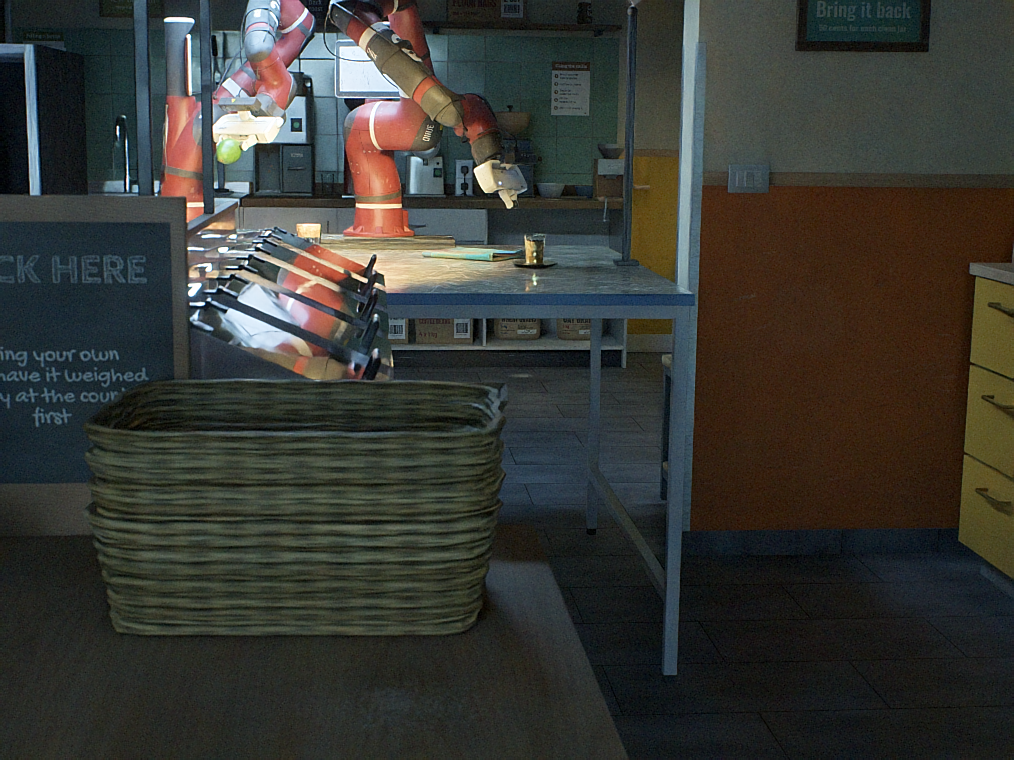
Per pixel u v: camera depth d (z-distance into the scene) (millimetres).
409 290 3225
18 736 998
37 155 6159
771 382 4341
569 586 4097
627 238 3870
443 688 1093
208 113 2521
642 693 3330
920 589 4110
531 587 1335
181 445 1153
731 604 3960
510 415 6499
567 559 4352
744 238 4260
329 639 1194
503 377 7475
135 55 1803
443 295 3182
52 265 1432
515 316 3214
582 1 7872
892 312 4338
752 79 4184
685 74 4320
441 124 4120
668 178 8233
